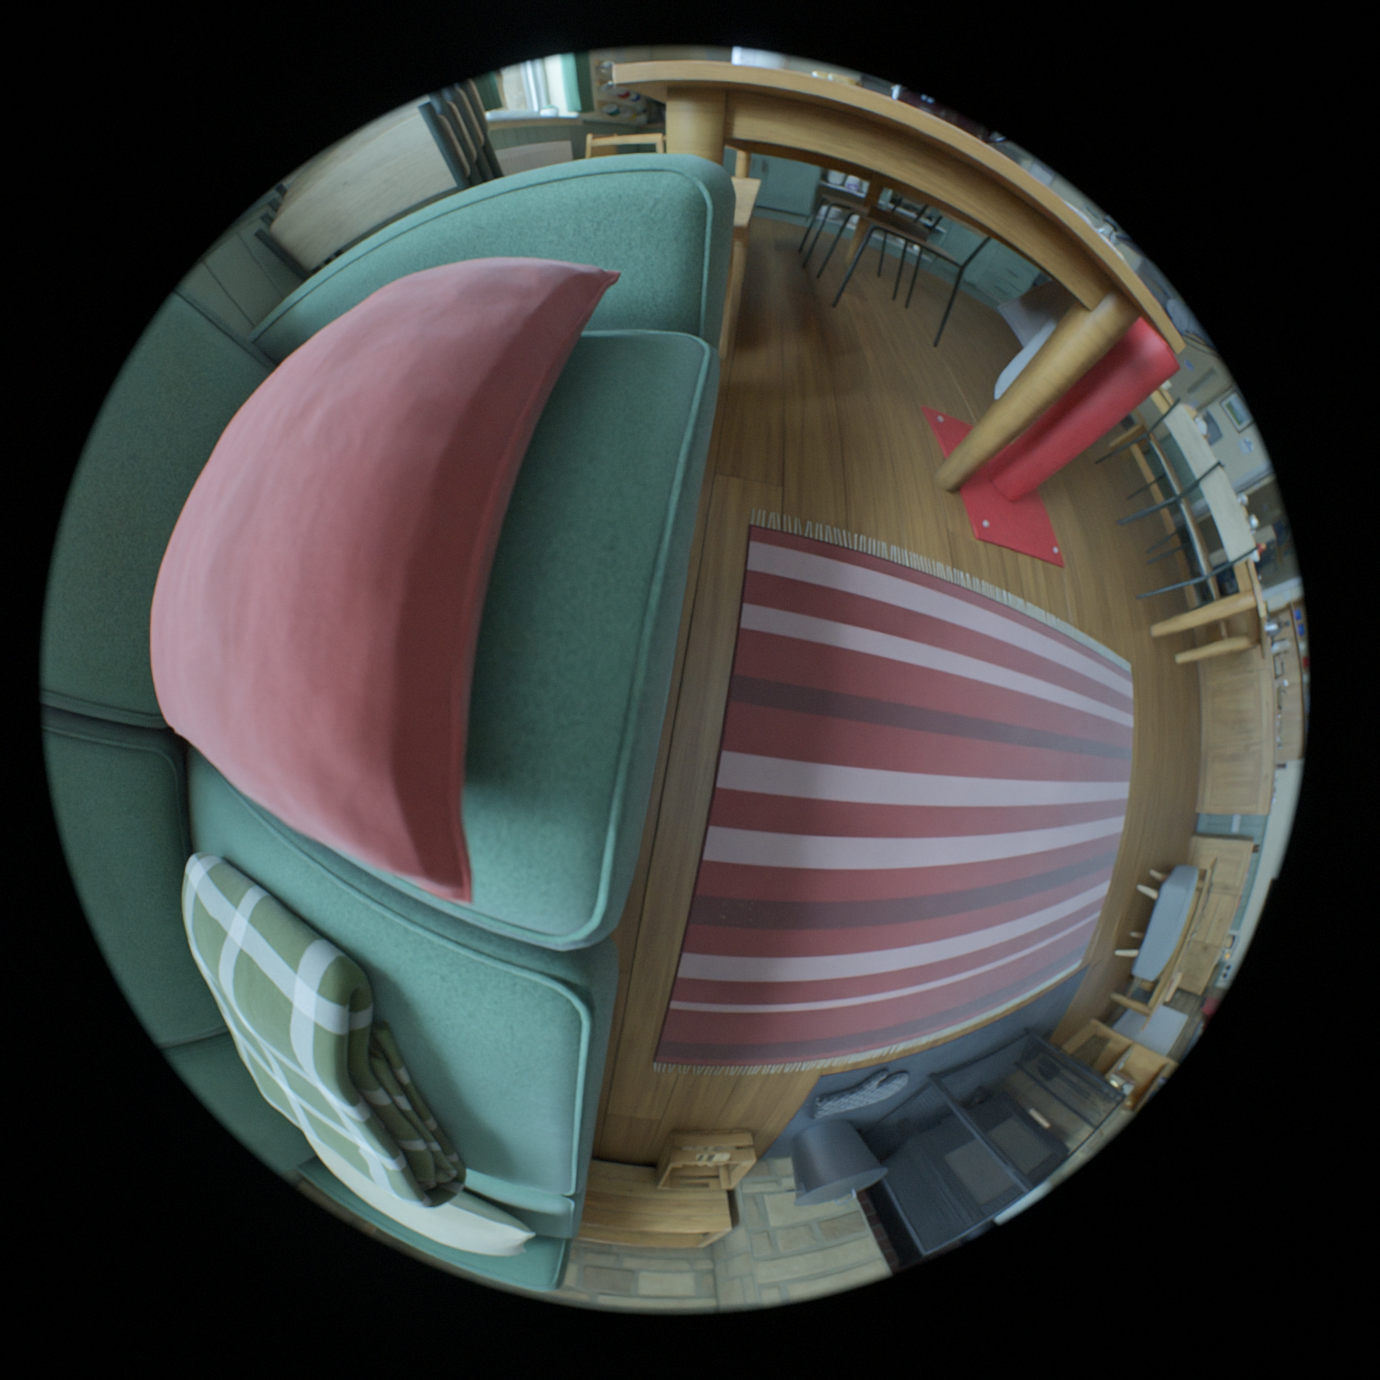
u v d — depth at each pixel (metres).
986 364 0.834
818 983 0.518
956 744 0.587
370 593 0.082
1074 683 0.608
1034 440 0.471
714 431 0.686
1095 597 0.658
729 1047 0.493
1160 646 0.648
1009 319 0.282
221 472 0.052
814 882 0.552
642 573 0.195
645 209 0.110
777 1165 0.352
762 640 0.612
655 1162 0.396
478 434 0.107
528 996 0.154
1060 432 0.380
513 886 0.159
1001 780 0.574
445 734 0.105
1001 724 0.592
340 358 0.065
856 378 0.737
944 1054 0.450
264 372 0.125
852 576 0.632
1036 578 0.654
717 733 0.595
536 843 0.162
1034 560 0.663
